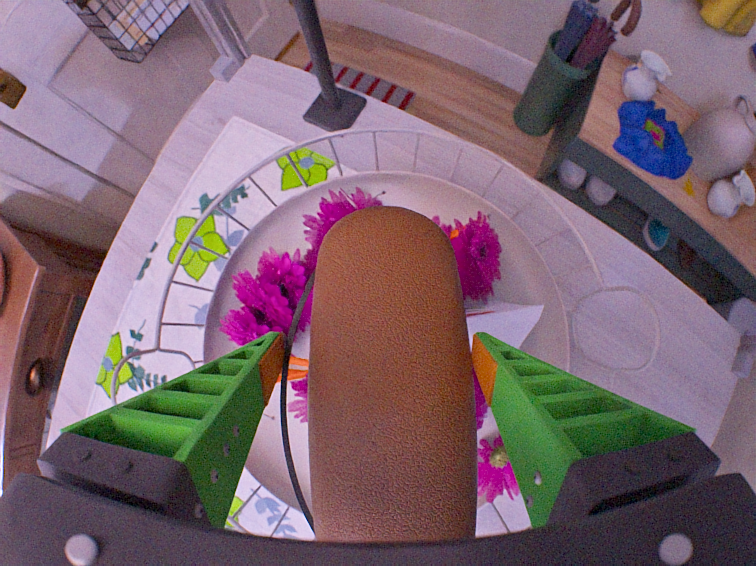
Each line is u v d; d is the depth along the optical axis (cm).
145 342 43.3
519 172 30.2
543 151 128.1
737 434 79.5
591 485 5.7
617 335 41.5
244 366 11.1
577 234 29.6
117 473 5.5
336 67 134.1
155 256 44.4
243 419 9.9
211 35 39.9
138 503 5.2
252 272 42.1
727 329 40.7
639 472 5.6
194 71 97.5
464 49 123.3
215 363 11.2
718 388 39.8
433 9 110.8
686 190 78.5
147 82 83.7
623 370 26.7
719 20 42.5
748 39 46.0
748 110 54.0
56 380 93.8
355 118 45.0
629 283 42.1
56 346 59.9
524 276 41.1
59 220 75.9
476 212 41.0
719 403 39.5
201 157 45.8
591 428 7.7
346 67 133.9
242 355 12.4
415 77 132.9
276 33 122.4
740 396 86.3
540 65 96.5
